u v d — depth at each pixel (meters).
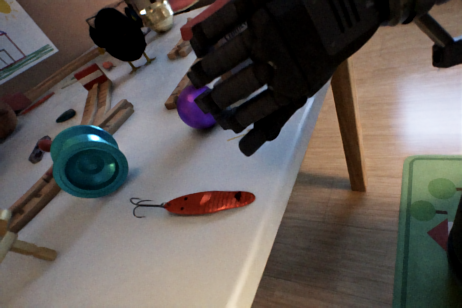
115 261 0.198
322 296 0.695
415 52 1.245
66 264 0.214
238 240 0.174
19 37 0.644
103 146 0.234
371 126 1.031
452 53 0.195
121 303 0.173
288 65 0.151
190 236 0.190
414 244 0.699
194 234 0.190
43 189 0.289
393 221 0.761
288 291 0.732
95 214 0.244
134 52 0.453
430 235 0.700
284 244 0.828
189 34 0.254
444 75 1.080
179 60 0.443
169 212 0.213
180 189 0.227
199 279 0.165
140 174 0.262
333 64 0.163
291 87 0.156
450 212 0.721
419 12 0.154
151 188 0.242
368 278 0.687
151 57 0.508
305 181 0.962
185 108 0.246
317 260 0.761
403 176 0.842
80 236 0.231
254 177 0.207
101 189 0.250
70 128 0.248
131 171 0.271
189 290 0.163
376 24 0.160
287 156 0.211
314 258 0.768
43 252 0.215
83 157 0.241
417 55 1.225
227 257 0.169
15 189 0.333
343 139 0.709
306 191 0.932
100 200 0.256
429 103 1.009
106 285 0.186
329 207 0.860
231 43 0.149
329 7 0.145
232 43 0.149
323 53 0.154
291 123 0.236
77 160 0.240
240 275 0.158
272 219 0.185
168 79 0.404
